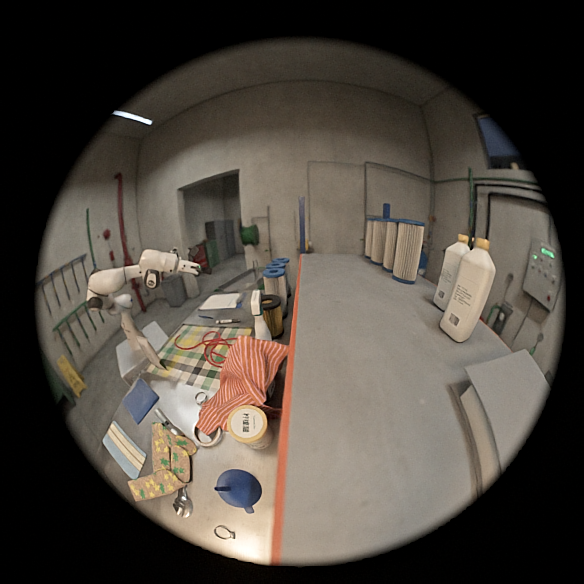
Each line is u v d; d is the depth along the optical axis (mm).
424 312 356
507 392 61
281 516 50
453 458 60
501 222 673
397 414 147
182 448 220
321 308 396
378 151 1654
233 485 155
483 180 682
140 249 2398
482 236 1086
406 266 522
